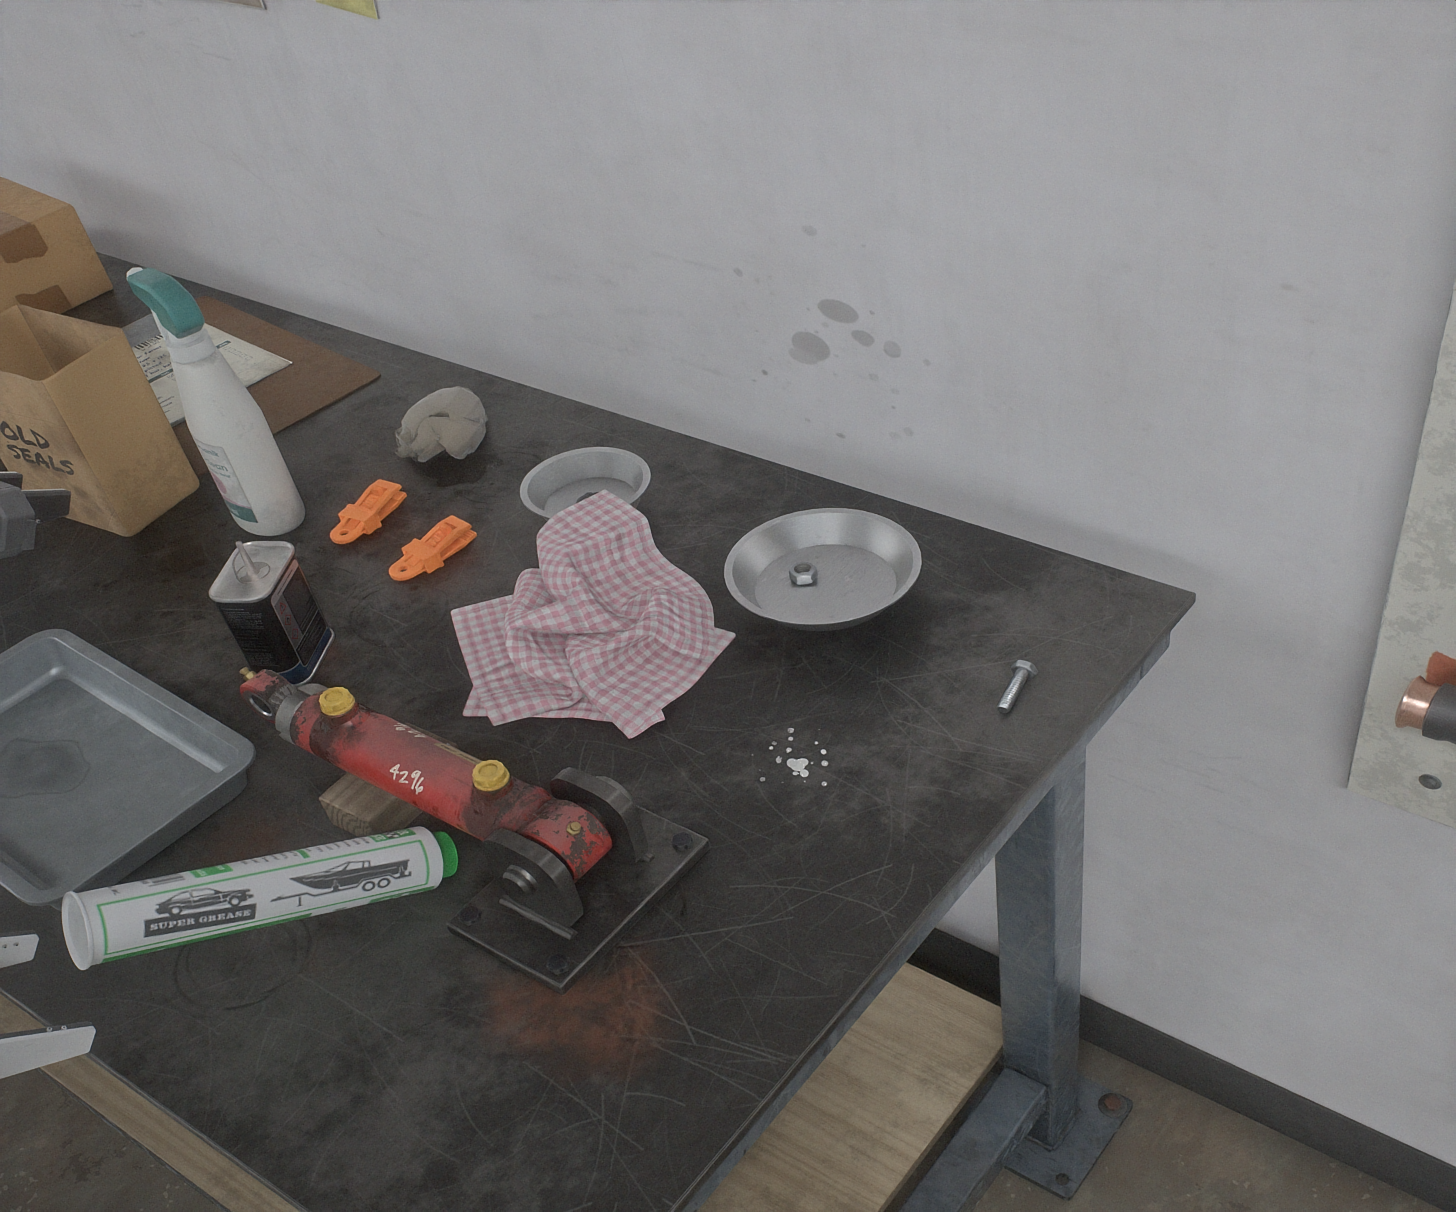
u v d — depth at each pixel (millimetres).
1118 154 1074
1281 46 959
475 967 1037
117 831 1164
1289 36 952
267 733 1233
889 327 1309
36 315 1439
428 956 1048
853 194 1235
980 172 1151
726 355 1454
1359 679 1268
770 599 1268
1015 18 1051
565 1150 928
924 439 1375
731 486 1412
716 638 1255
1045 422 1279
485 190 1497
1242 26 965
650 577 1324
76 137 1877
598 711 1206
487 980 1028
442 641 1294
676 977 1013
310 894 1014
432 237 1596
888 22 1110
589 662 1200
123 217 1941
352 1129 955
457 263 1601
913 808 1099
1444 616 1132
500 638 1286
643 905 1048
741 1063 959
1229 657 1337
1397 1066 1589
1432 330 1027
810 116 1208
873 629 1246
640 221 1399
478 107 1423
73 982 1065
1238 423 1167
